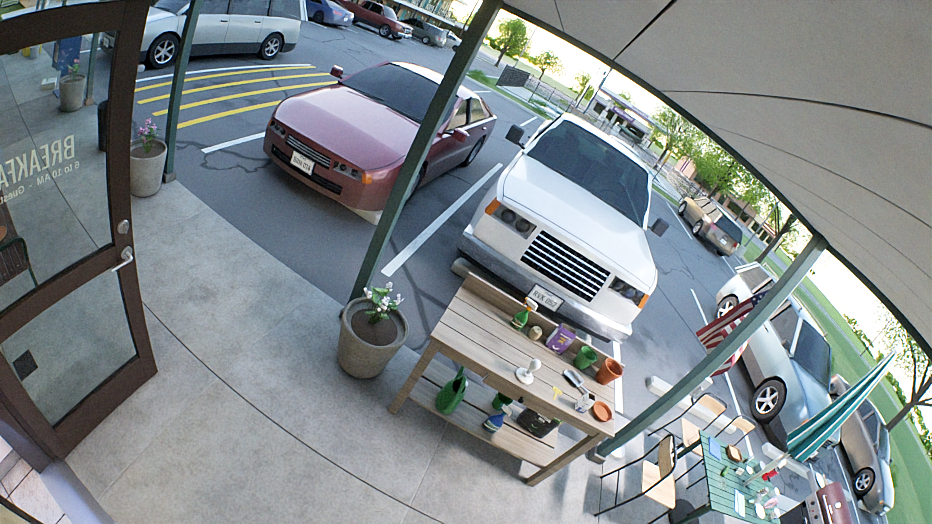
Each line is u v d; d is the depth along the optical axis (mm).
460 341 2048
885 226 523
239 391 1987
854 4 149
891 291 876
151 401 1584
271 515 1517
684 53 774
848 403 1628
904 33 111
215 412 1794
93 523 846
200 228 2795
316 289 2989
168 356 1858
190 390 1795
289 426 1996
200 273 2470
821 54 281
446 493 2118
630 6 687
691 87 1101
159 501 1206
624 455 3023
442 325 2083
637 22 781
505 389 2024
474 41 1777
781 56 386
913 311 692
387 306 2323
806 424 1923
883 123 261
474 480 2280
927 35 82
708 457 2328
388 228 2418
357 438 2164
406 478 2091
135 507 1090
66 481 883
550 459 2413
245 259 2827
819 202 1025
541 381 2079
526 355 2204
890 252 605
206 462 1539
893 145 271
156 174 2625
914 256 436
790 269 1789
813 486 2406
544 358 2256
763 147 1083
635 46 1073
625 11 750
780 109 601
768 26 337
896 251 548
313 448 1965
